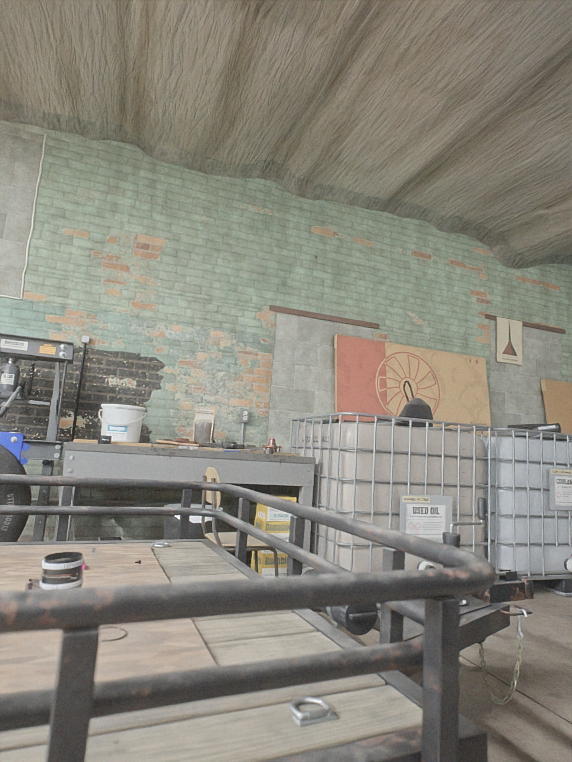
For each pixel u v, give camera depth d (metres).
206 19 2.643
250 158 3.900
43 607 0.490
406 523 2.981
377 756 0.683
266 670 0.627
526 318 5.062
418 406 3.788
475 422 4.504
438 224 4.737
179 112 3.371
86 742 0.493
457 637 0.709
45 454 2.804
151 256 3.751
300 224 4.248
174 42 2.805
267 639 1.081
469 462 3.254
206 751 0.670
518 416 4.863
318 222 4.317
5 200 3.434
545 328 5.130
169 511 2.126
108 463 2.716
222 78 3.005
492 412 4.751
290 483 3.080
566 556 3.448
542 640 2.483
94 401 3.482
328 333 4.218
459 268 4.823
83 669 0.499
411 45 2.752
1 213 3.415
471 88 3.037
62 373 3.429
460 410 4.473
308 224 4.281
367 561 2.897
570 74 2.929
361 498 2.938
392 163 3.914
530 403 4.939
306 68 2.933
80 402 3.447
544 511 3.429
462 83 2.970
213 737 0.703
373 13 2.605
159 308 3.726
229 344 3.888
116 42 2.897
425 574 0.705
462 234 4.893
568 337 5.244
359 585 0.649
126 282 3.662
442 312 4.683
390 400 4.222
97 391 3.496
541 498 3.403
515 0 2.414
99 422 3.476
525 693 1.887
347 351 4.187
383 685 0.913
